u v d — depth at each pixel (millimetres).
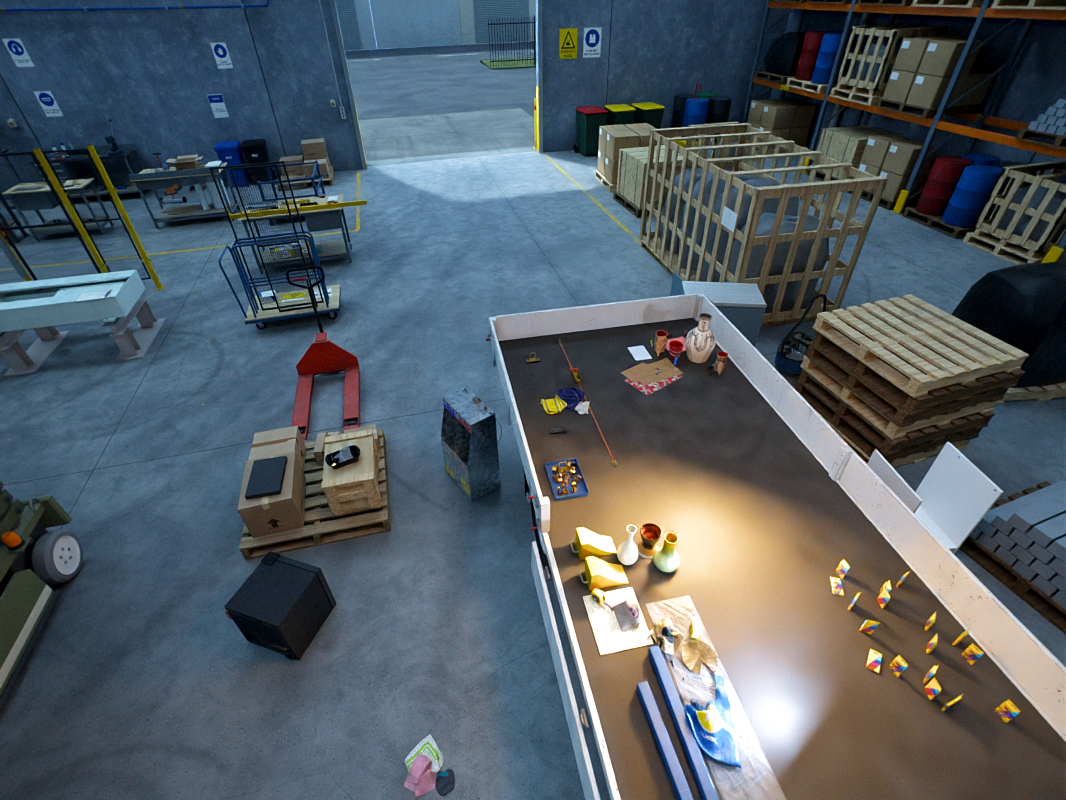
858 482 3292
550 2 11953
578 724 2422
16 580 3609
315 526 4323
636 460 3659
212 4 10604
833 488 3421
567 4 12055
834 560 3004
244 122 11893
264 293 7251
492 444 4486
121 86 11014
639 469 3593
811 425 3665
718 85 13938
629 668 2563
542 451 3747
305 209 8013
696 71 13596
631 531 2911
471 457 4405
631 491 3443
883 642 2631
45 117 11024
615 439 3827
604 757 2270
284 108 11922
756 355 4214
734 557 3036
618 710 2416
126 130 11464
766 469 3566
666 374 4423
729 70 13778
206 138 11897
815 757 2252
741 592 2863
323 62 11595
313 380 6087
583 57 12776
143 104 11272
